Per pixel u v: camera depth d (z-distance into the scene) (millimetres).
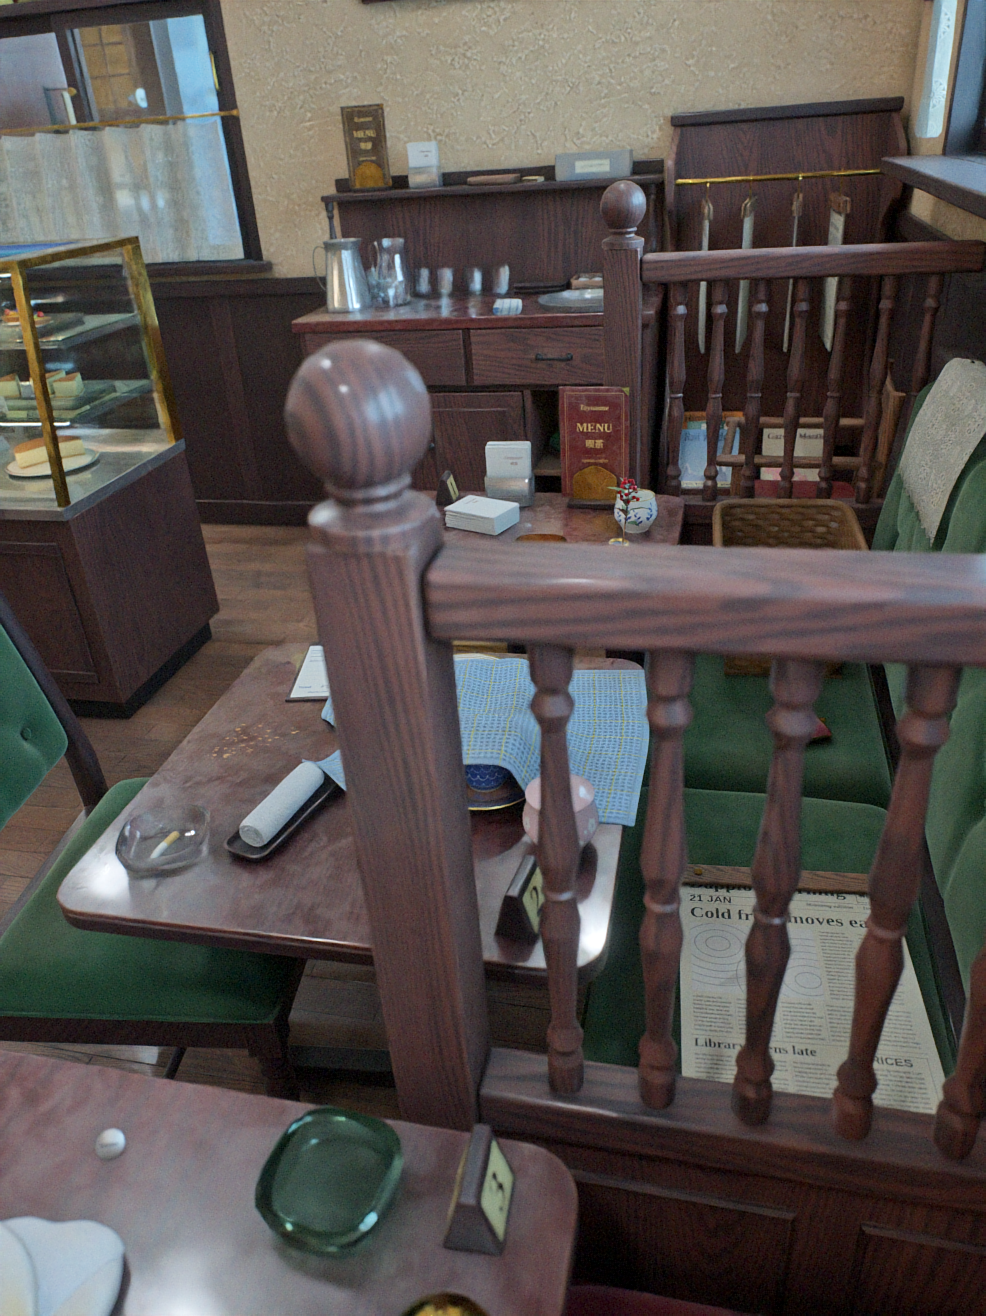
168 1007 1241
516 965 901
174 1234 697
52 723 1531
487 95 2907
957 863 1123
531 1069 834
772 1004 709
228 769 1213
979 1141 750
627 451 1890
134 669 2534
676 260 1795
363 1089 1527
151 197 3217
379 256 3181
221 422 3644
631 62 2781
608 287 1841
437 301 3038
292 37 2951
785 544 1918
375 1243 682
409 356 2855
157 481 2588
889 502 1829
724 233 2910
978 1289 815
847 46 2648
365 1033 1622
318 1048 1545
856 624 528
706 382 3136
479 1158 671
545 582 561
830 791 1490
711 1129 775
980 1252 781
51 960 1267
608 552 582
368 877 705
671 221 2790
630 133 2870
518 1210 696
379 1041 1606
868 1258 828
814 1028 1059
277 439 3626
